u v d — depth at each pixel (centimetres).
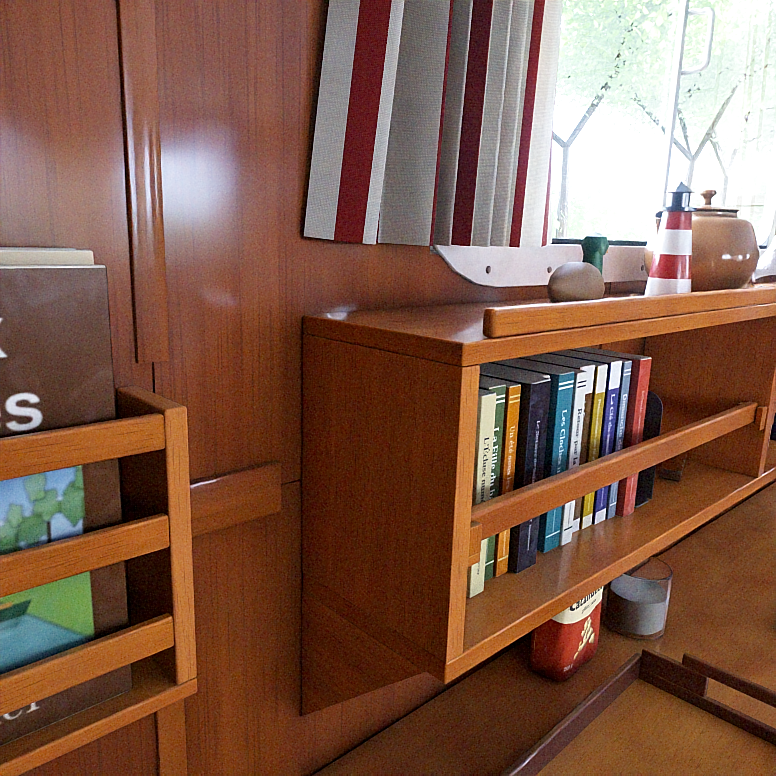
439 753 69.3
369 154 52.2
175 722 54.0
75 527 39.8
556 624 79.0
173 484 41.9
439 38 53.1
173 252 47.2
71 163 41.7
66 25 40.1
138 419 39.7
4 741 39.2
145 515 45.0
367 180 52.6
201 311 49.4
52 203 41.4
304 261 54.8
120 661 41.7
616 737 71.4
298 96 51.7
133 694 44.0
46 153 40.7
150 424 40.2
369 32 50.5
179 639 44.3
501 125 60.4
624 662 85.2
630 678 79.6
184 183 46.8
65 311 37.2
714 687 80.9
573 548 66.8
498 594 57.7
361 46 50.8
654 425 78.3
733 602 100.4
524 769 64.0
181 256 47.6
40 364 36.9
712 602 100.2
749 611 98.0
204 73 46.4
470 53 56.5
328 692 59.9
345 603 56.2
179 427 41.5
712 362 91.0
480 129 57.1
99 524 40.8
